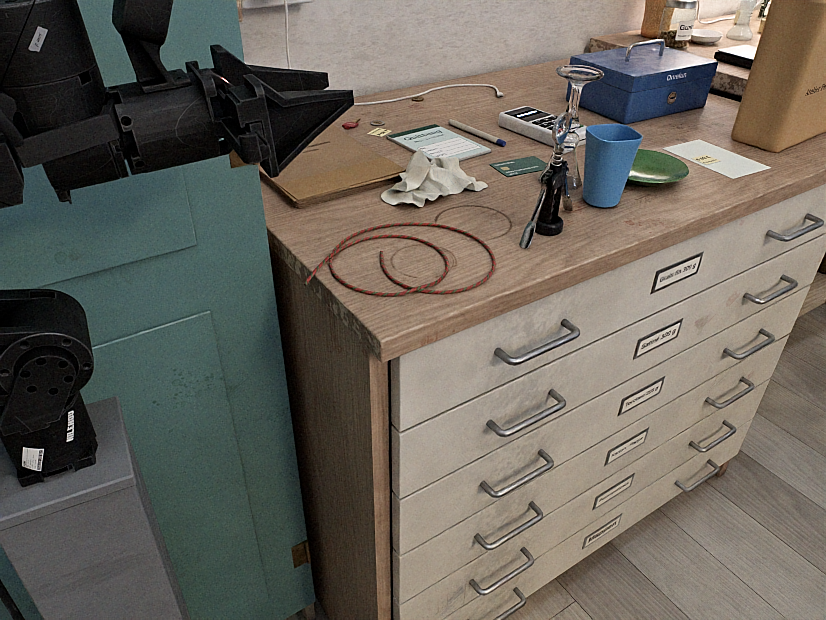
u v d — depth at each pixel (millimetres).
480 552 1018
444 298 701
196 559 983
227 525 984
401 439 757
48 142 373
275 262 860
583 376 925
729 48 1398
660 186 949
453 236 817
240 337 831
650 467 1249
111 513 518
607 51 1262
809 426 1747
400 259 769
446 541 939
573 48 1575
